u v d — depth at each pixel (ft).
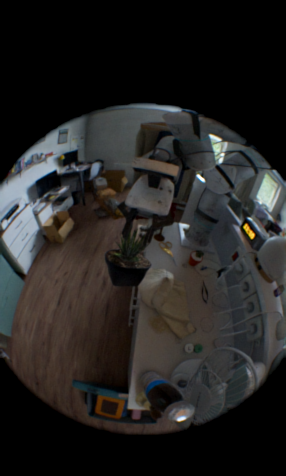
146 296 1.386
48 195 4.704
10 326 2.363
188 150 0.675
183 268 1.796
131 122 4.175
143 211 0.899
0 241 2.086
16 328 2.512
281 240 0.607
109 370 2.651
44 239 4.719
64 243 4.927
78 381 1.222
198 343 1.216
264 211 6.825
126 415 1.705
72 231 5.401
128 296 3.999
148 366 1.043
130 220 0.897
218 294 1.614
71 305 3.544
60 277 4.016
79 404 1.676
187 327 1.307
